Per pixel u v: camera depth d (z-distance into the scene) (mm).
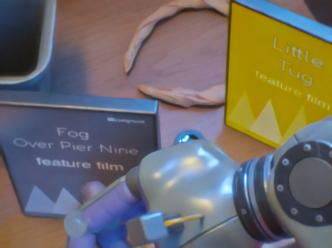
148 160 621
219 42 947
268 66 773
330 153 478
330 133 485
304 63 742
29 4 839
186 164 613
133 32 958
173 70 929
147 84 920
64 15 974
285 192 492
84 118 684
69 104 677
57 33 961
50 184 780
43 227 833
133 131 693
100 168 747
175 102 894
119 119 680
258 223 586
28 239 826
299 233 491
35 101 679
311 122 802
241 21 745
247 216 585
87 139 710
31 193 798
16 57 899
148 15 971
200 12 971
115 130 694
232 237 595
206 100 891
